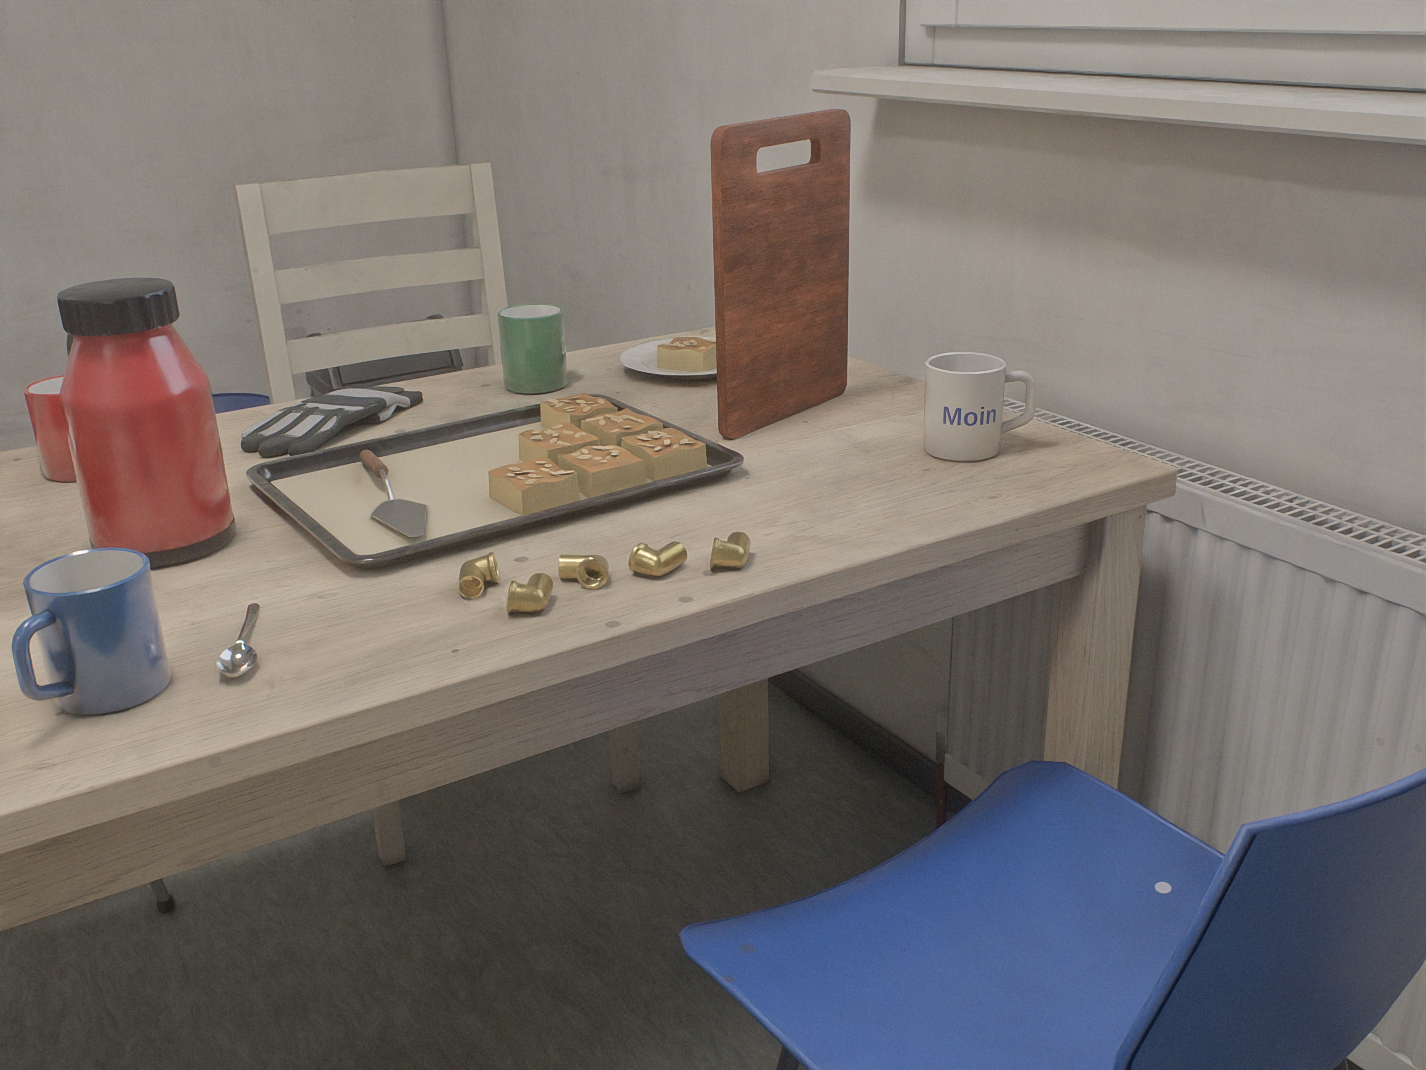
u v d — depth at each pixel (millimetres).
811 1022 1035
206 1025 1713
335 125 3095
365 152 3150
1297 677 1378
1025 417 1397
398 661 1007
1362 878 756
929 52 1786
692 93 2294
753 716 2129
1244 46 1387
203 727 925
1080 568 1375
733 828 2077
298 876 1996
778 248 1451
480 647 1025
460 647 1026
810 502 1287
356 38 3059
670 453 1340
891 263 1942
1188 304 1511
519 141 2935
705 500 1300
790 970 1094
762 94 2120
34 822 847
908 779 2180
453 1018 1712
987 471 1353
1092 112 1405
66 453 1385
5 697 973
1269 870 708
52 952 1852
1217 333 1486
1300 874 721
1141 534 1378
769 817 2101
